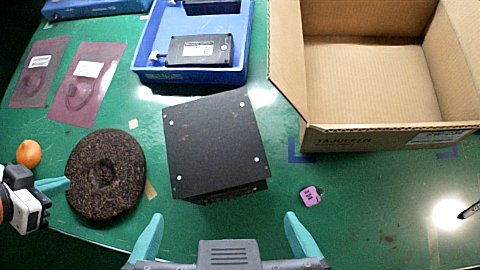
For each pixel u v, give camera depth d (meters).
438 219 0.380
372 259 0.375
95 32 0.726
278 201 0.450
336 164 0.464
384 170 0.443
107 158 0.508
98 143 0.527
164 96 0.587
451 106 0.427
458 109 0.403
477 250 0.333
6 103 0.662
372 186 0.434
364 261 0.376
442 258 0.346
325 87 0.534
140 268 0.137
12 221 0.277
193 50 0.566
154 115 0.568
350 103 0.509
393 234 0.387
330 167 0.464
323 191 0.438
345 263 0.381
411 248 0.369
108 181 0.499
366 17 0.528
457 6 0.403
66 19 0.770
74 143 0.564
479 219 0.359
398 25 0.533
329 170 0.461
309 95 0.532
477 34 0.357
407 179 0.426
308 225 0.423
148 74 0.576
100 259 1.140
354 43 0.573
